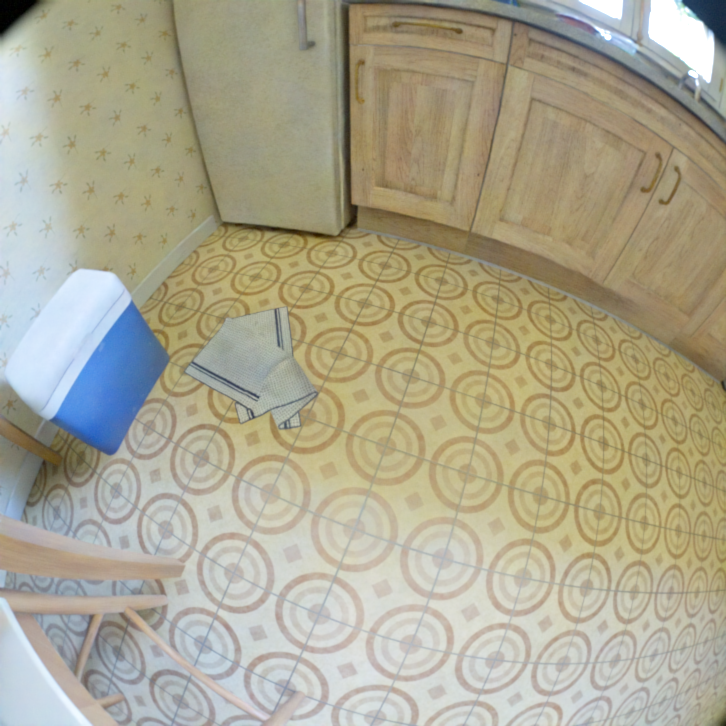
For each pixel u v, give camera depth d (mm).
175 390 781
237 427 730
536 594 522
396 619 518
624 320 924
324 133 713
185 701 377
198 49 469
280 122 706
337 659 472
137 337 673
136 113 541
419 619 516
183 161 843
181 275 1031
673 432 696
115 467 662
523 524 607
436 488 659
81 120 384
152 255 923
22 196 347
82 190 532
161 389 782
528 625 486
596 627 450
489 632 489
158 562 464
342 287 966
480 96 522
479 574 558
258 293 960
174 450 695
